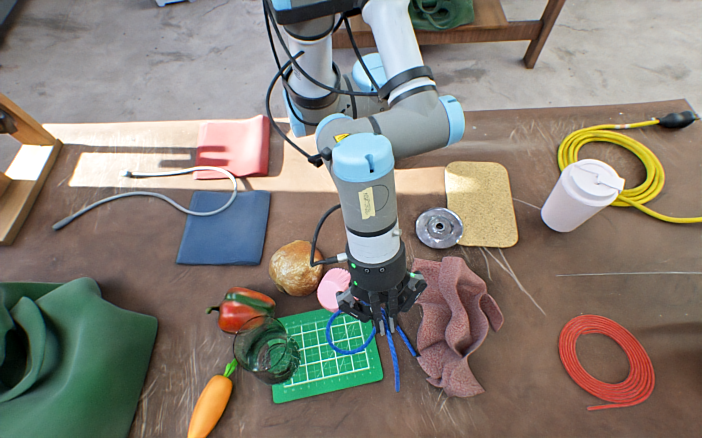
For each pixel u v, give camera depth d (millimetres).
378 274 440
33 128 809
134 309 680
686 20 2268
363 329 648
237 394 607
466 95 2053
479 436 571
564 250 718
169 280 706
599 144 842
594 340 636
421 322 636
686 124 839
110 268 721
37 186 806
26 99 2100
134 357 594
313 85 604
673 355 625
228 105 2058
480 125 879
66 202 798
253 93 2100
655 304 664
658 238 726
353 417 587
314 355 629
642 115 880
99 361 548
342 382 608
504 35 1987
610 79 2082
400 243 457
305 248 670
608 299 670
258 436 577
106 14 2482
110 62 2253
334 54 2248
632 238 727
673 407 591
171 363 633
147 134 889
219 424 587
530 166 817
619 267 699
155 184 817
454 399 596
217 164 831
